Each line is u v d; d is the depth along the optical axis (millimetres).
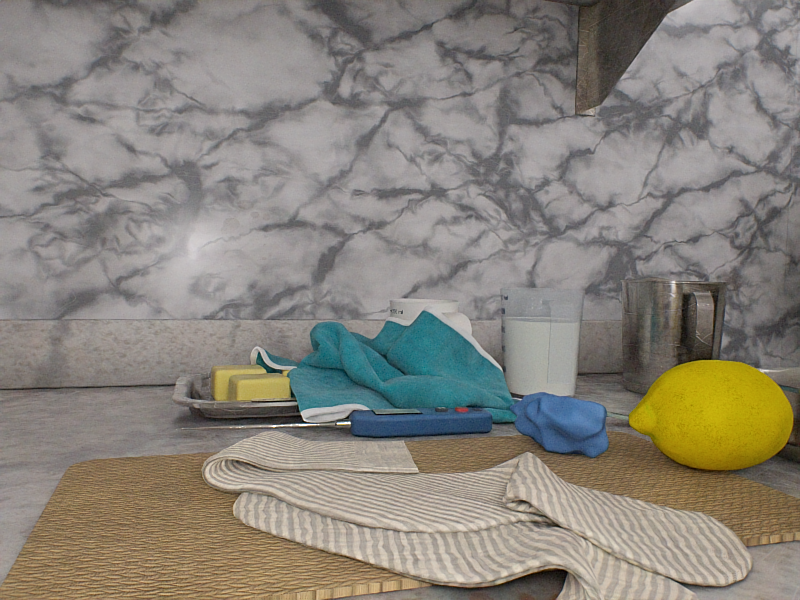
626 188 911
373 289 812
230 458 395
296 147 776
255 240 768
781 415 422
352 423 528
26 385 686
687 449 428
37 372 689
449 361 631
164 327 723
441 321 624
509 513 336
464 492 373
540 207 874
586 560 252
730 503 383
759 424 417
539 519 337
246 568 286
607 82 838
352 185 798
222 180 754
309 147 781
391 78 806
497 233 857
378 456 442
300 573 282
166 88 731
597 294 906
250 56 756
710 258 958
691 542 317
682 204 939
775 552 327
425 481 392
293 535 313
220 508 355
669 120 926
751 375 432
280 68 766
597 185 897
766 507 378
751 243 979
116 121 718
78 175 710
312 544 306
